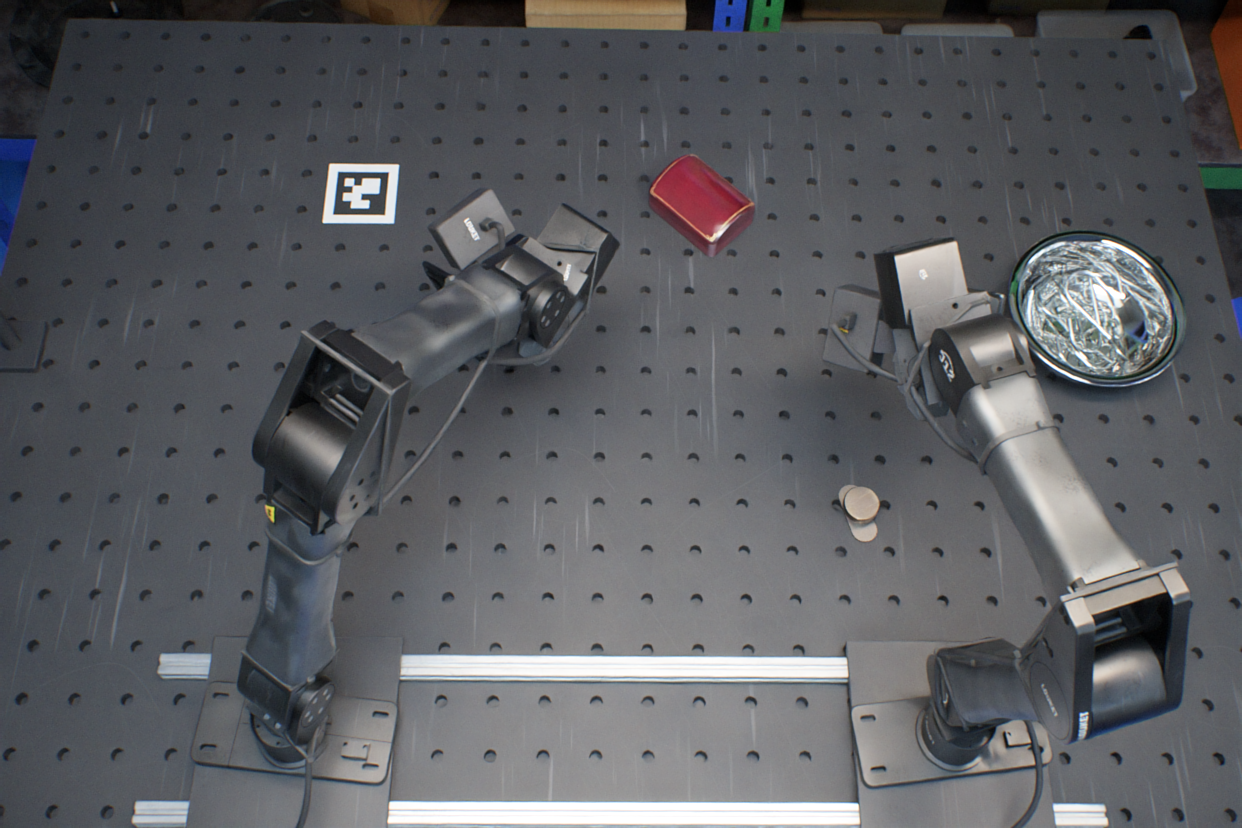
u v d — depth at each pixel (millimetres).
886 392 1507
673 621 1373
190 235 1578
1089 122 1701
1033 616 1387
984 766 1276
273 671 1136
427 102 1683
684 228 1583
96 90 1676
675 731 1320
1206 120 2166
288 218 1594
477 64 1715
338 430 1008
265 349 1508
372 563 1392
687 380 1506
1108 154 1678
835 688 1345
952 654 1116
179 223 1585
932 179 1651
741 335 1536
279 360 1502
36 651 1338
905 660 1333
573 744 1311
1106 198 1645
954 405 1043
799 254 1592
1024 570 1411
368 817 1246
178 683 1327
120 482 1427
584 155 1651
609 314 1544
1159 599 901
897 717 1296
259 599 1370
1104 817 1273
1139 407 1508
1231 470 1474
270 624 1116
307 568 1056
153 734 1303
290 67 1703
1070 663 897
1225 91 2191
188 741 1300
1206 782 1312
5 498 1414
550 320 1184
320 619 1115
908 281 1079
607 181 1634
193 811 1244
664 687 1340
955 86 1722
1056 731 944
